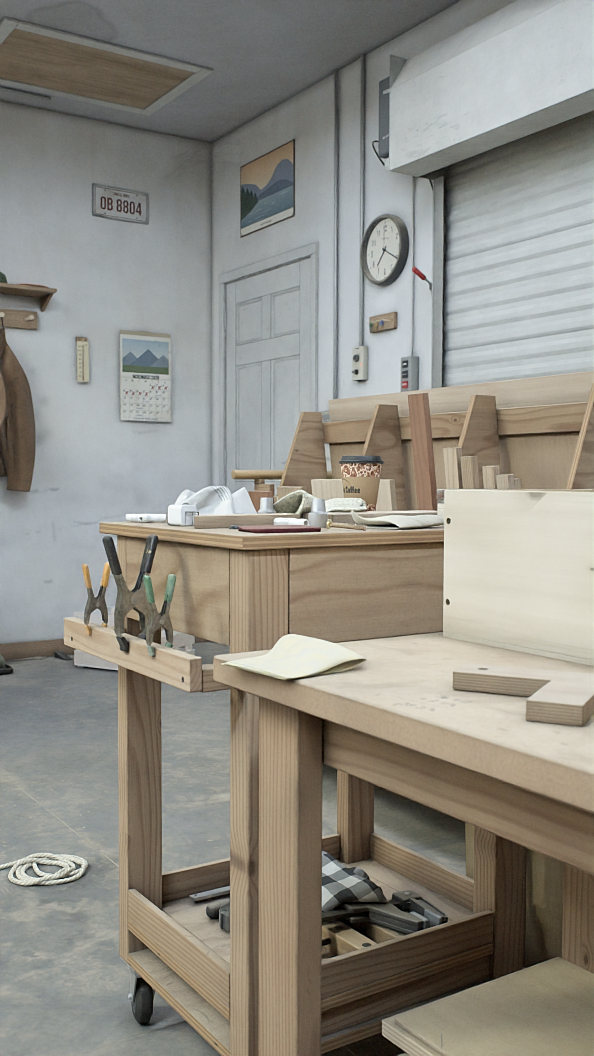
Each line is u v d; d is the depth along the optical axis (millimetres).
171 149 5644
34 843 2627
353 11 4142
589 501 1181
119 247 5502
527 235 3745
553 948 1728
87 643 1603
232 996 1415
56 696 4397
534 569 1255
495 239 3883
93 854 2551
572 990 1273
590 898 1497
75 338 5389
